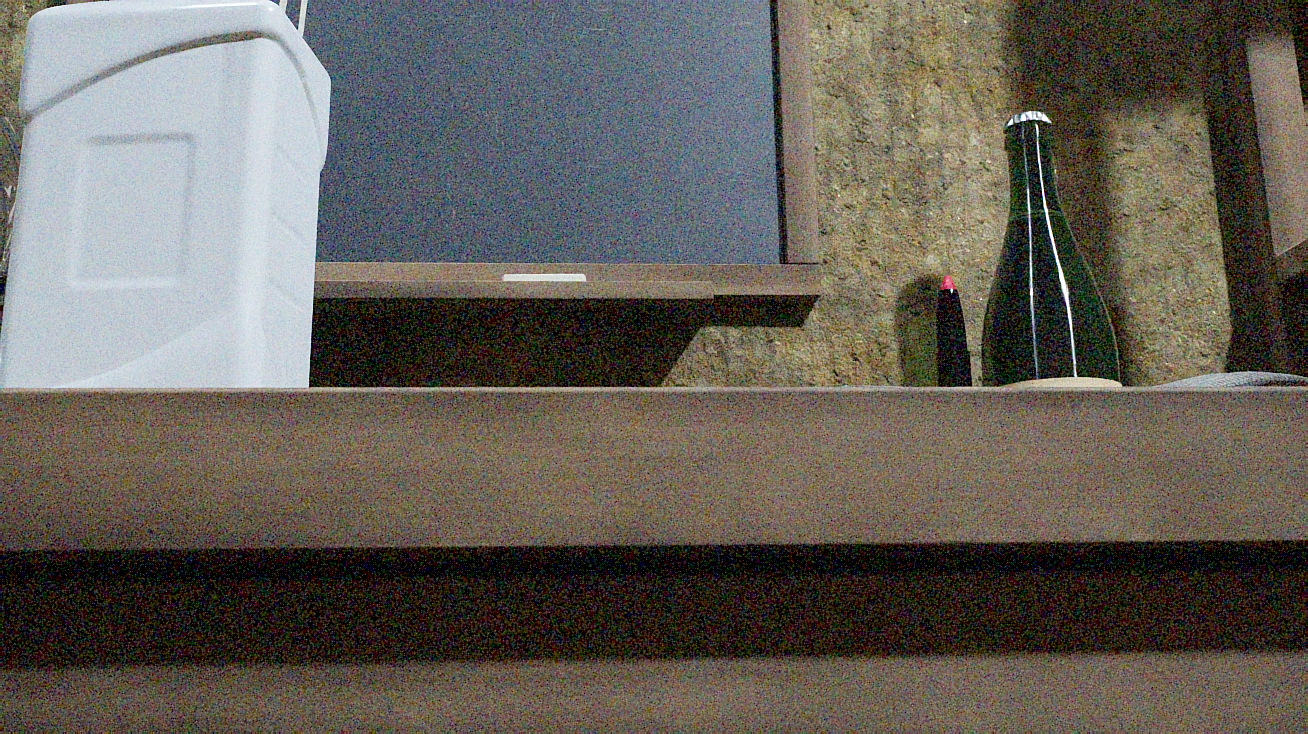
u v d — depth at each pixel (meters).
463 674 0.291
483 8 0.963
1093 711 0.297
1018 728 0.295
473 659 0.292
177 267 0.433
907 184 0.960
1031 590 0.303
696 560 0.315
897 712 0.294
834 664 0.296
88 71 0.451
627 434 0.295
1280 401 0.306
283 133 0.459
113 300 0.432
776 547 0.292
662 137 0.946
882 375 0.924
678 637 0.296
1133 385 0.931
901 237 0.950
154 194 0.441
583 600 0.296
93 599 0.290
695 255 0.925
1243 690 0.300
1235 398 0.305
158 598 0.291
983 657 0.298
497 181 0.930
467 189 0.928
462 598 0.295
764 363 0.921
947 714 0.295
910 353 0.929
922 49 0.987
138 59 0.452
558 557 0.300
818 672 0.295
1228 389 0.307
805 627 0.298
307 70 0.482
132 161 0.444
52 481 0.285
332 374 0.903
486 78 0.949
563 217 0.927
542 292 0.862
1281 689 0.301
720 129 0.950
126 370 0.424
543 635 0.294
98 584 0.291
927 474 0.296
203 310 0.428
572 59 0.957
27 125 0.451
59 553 0.282
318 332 0.910
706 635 0.296
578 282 0.865
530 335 0.918
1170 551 0.306
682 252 0.925
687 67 0.961
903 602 0.300
